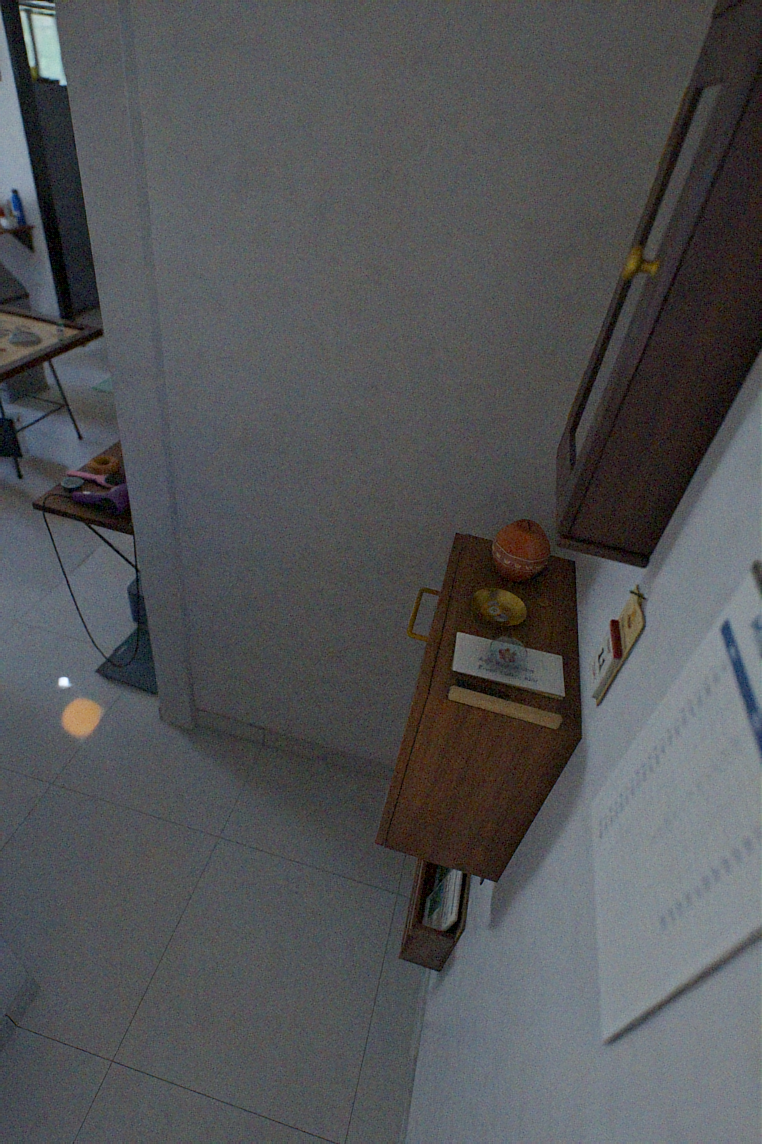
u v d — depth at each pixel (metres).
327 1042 1.545
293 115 1.041
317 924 1.759
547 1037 0.669
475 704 0.838
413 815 1.045
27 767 2.011
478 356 1.209
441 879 1.566
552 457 1.298
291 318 1.253
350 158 1.059
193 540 1.697
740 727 0.436
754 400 0.568
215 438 1.476
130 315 1.294
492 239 1.081
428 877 1.636
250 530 1.625
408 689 1.854
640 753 0.600
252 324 1.281
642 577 0.753
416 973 1.695
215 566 1.737
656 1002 0.451
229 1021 1.551
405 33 0.942
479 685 0.850
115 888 1.759
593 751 0.766
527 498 1.370
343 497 1.489
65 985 1.562
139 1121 1.383
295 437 1.420
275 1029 1.551
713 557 0.568
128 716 2.219
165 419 1.458
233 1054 1.500
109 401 4.168
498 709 0.833
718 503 0.588
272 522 1.590
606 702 0.766
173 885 1.787
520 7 0.893
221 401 1.410
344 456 1.419
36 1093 1.395
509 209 1.048
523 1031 0.754
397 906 1.829
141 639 2.487
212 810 1.984
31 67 4.315
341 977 1.662
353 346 1.257
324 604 1.724
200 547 1.707
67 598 2.644
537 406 1.240
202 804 1.995
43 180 4.471
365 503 1.484
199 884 1.799
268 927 1.734
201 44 1.013
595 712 0.799
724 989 0.388
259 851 1.900
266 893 1.806
